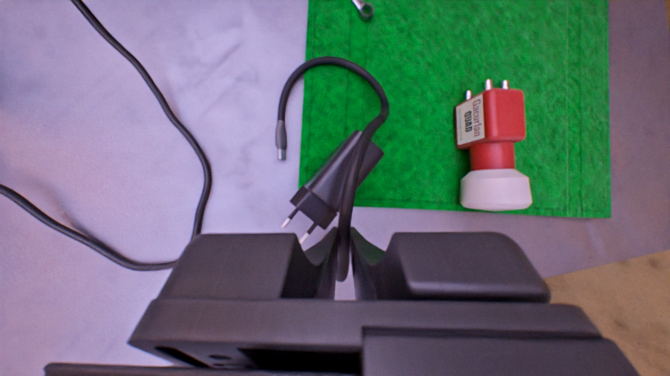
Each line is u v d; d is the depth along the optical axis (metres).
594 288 0.478
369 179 0.254
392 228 0.260
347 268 0.159
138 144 0.222
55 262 0.208
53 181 0.210
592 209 0.301
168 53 0.228
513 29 0.289
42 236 0.207
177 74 0.229
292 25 0.249
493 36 0.284
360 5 0.252
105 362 0.212
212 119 0.233
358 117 0.254
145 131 0.223
